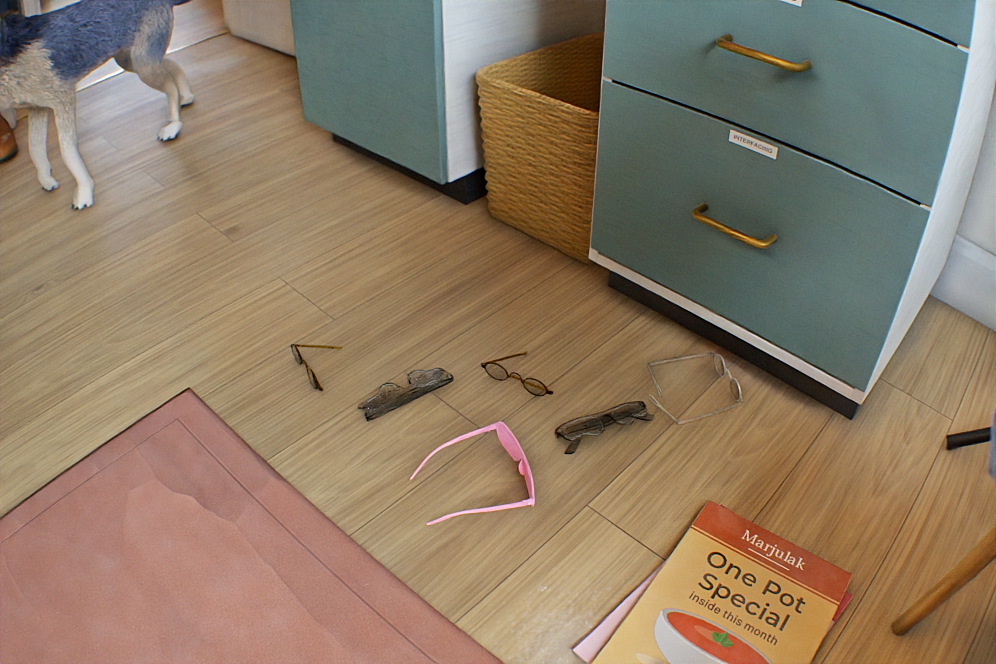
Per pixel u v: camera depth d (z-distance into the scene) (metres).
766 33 0.787
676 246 1.056
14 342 1.160
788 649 0.736
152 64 1.631
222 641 0.748
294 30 1.507
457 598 0.815
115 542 0.841
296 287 1.275
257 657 0.736
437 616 0.789
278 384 1.086
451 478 0.952
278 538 0.864
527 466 0.907
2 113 1.961
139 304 1.242
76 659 0.702
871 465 0.954
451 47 1.242
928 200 0.735
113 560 0.819
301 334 1.176
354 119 1.503
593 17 1.487
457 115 1.336
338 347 1.145
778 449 0.984
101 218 1.493
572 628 0.784
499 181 1.371
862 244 0.831
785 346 0.994
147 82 1.656
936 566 0.813
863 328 0.884
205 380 1.091
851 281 0.867
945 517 0.873
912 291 0.883
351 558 0.845
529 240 1.388
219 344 1.157
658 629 0.767
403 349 1.148
